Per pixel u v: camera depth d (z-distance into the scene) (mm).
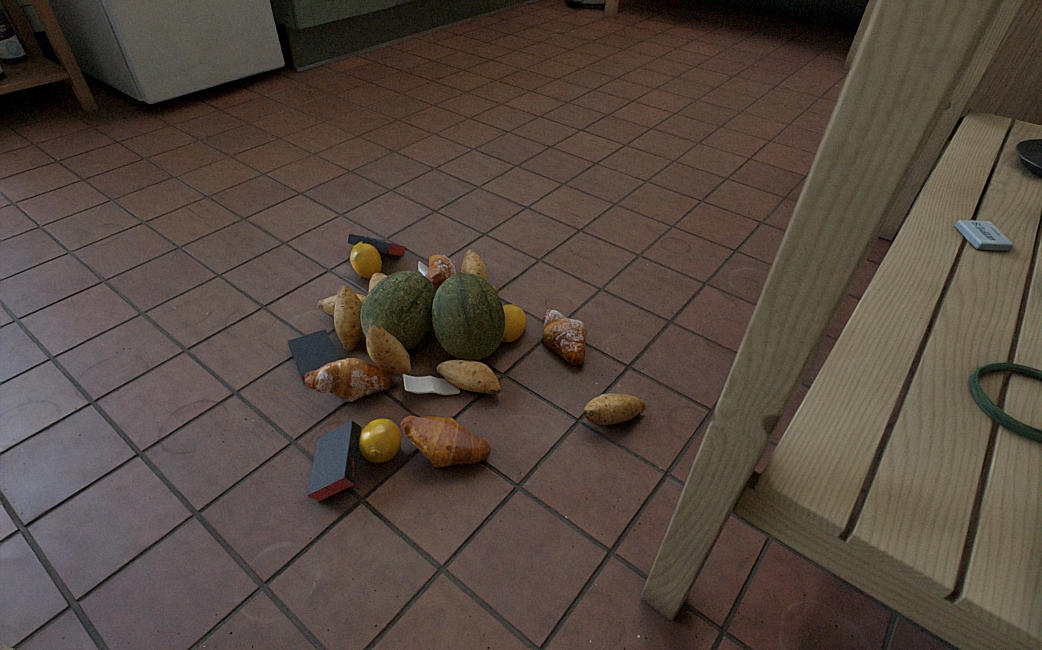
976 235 779
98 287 1153
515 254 1268
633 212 1410
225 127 1724
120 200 1401
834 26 2651
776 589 733
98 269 1196
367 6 2117
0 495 810
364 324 979
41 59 1776
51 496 808
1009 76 1196
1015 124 1096
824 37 2547
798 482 500
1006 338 644
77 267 1200
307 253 1254
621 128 1777
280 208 1390
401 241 1296
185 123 1739
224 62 1840
